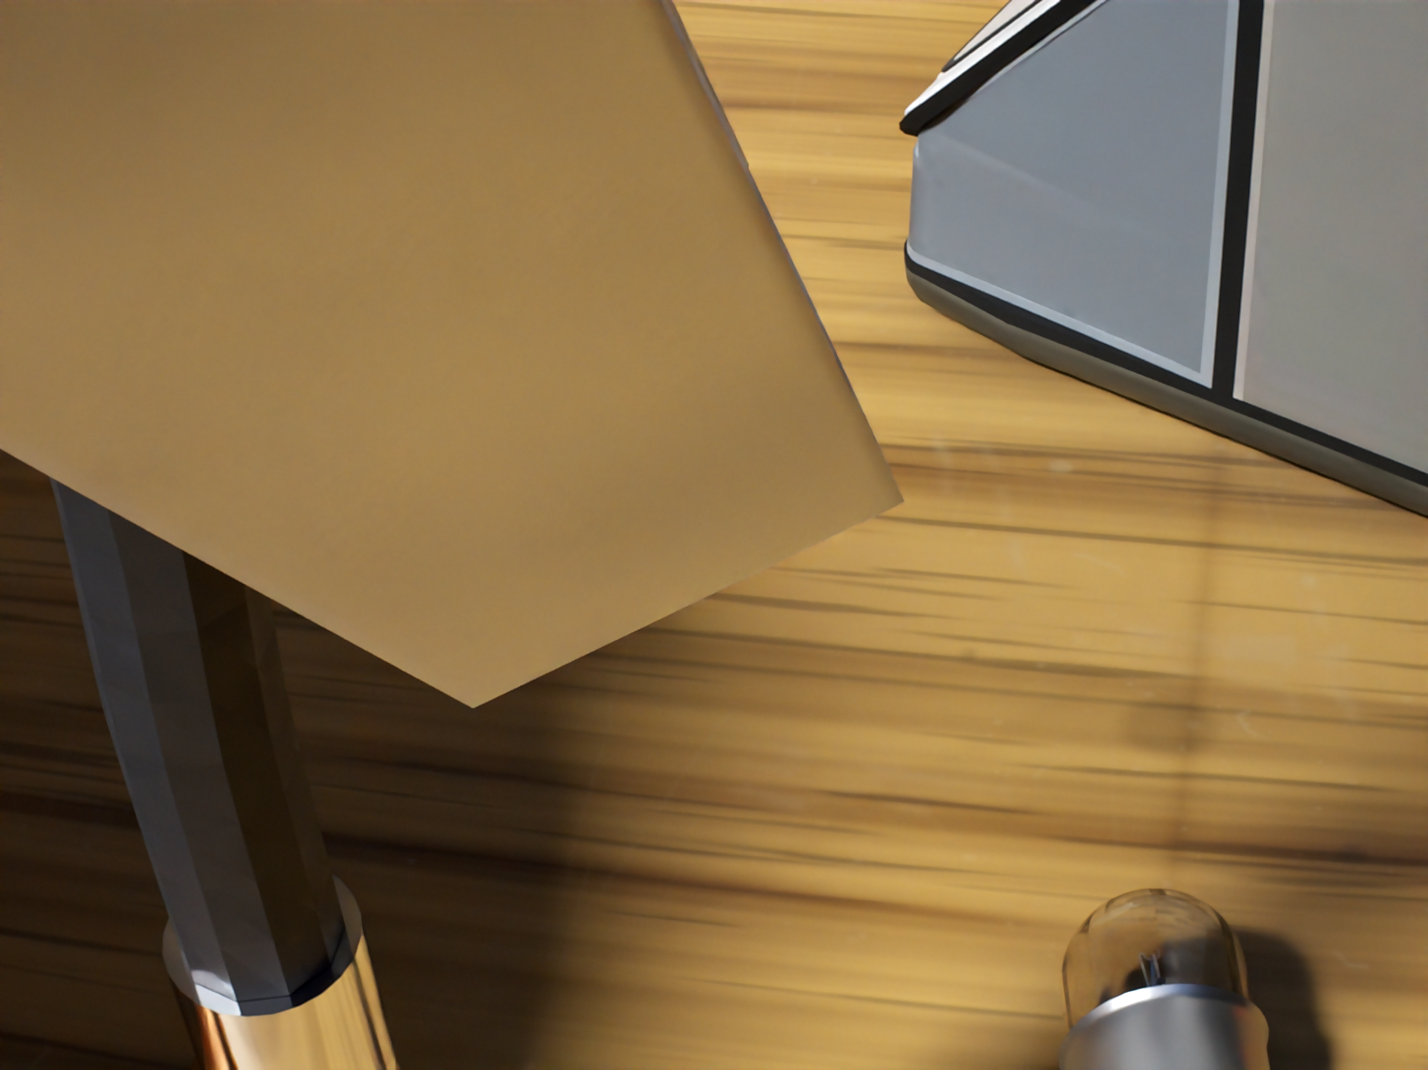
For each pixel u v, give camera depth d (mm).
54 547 283
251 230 53
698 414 69
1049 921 242
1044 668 262
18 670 272
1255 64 244
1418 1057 229
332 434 62
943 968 240
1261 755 253
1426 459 262
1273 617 264
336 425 62
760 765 257
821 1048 235
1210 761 253
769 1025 237
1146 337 275
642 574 77
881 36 330
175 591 144
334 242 55
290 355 58
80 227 50
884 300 298
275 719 155
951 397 288
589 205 57
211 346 56
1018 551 272
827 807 253
